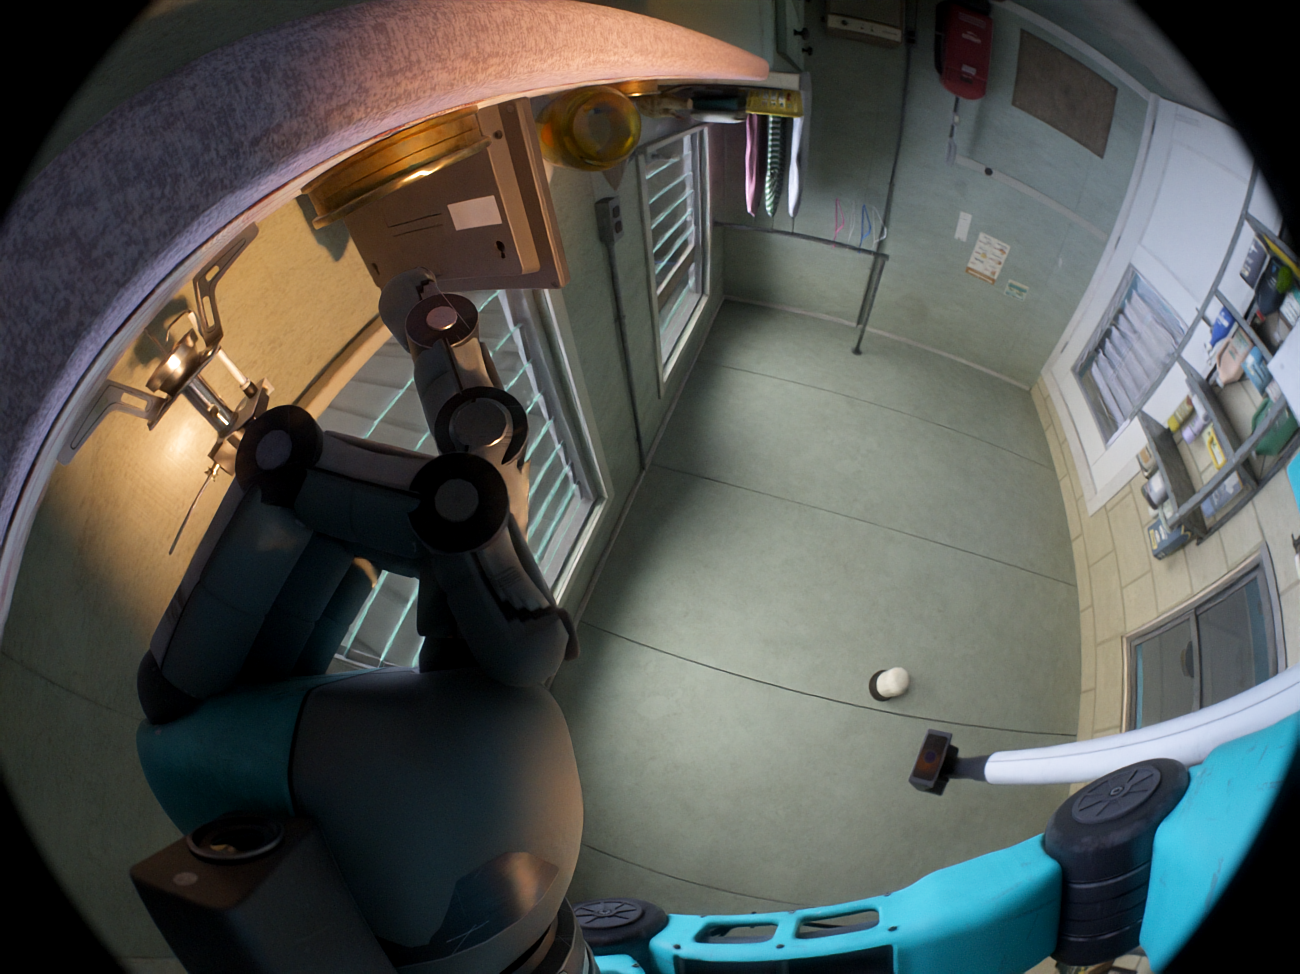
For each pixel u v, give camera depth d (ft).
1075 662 3.265
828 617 4.378
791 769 3.519
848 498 5.193
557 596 4.014
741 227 5.693
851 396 6.210
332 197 0.240
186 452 0.719
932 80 2.638
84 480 0.337
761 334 7.251
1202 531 1.278
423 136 0.236
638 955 0.536
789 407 6.168
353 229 0.711
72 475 0.288
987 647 3.783
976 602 4.128
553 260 0.746
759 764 3.602
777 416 6.084
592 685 4.254
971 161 3.410
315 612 0.180
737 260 7.172
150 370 0.518
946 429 5.680
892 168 4.319
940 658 3.862
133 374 0.459
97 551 0.394
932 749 1.542
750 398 6.336
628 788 3.600
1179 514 1.492
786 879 2.822
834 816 3.141
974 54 1.628
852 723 3.678
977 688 3.546
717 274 7.113
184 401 0.672
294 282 0.937
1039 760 0.854
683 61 0.365
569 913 0.164
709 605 4.636
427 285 0.250
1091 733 2.435
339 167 0.212
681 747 3.801
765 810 3.312
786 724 3.798
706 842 3.192
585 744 3.895
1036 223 3.502
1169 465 1.775
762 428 5.978
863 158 4.421
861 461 5.496
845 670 4.015
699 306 6.525
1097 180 2.004
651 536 5.193
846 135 4.207
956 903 0.333
